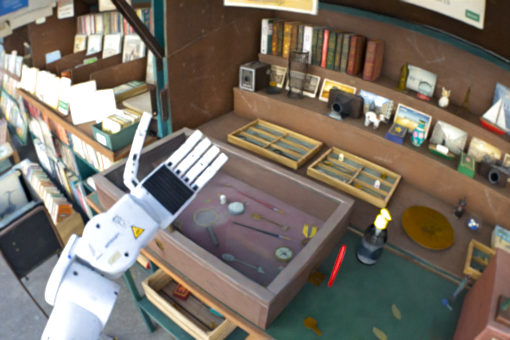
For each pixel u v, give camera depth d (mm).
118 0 772
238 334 1208
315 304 681
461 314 605
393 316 641
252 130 1280
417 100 1015
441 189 953
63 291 349
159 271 1301
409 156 986
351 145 1121
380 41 1057
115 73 1636
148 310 1273
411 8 917
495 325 387
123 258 392
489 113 868
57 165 2076
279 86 1356
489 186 820
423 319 623
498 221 829
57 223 1876
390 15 1048
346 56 1123
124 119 1200
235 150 972
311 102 1227
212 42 1155
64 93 1471
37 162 2760
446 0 447
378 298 686
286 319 650
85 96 1332
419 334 592
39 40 2047
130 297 1661
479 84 922
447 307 641
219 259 639
